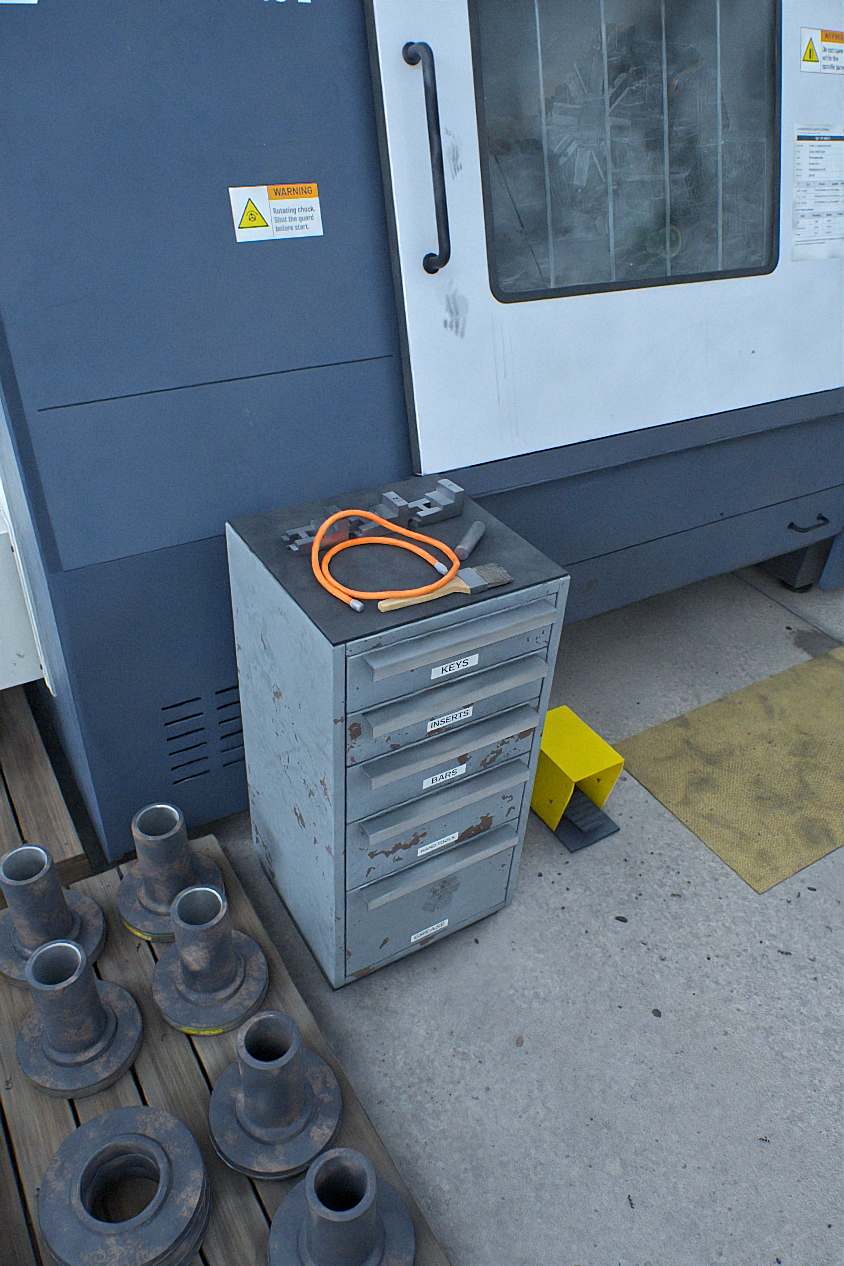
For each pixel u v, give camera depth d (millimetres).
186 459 1521
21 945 1634
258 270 1497
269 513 1516
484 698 1459
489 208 1629
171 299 1439
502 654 1422
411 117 1512
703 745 2404
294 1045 1309
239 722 1850
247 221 1465
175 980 1597
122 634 1591
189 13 1335
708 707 2536
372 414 1675
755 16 3170
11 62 1237
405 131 1513
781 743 2424
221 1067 1514
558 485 1967
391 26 1451
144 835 1624
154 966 1666
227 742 1863
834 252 2126
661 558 2323
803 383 2191
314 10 1426
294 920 1871
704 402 2036
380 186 1564
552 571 1407
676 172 2645
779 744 2421
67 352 1382
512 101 2875
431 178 1560
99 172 1335
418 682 1354
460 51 1523
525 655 1456
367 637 1251
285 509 1530
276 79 1426
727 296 1987
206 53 1363
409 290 1597
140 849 1645
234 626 1616
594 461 1910
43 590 1547
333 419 1638
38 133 1279
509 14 2713
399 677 1326
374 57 1464
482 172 1603
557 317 1772
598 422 1895
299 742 1466
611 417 1909
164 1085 1483
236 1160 1358
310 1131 1400
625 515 2142
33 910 1563
